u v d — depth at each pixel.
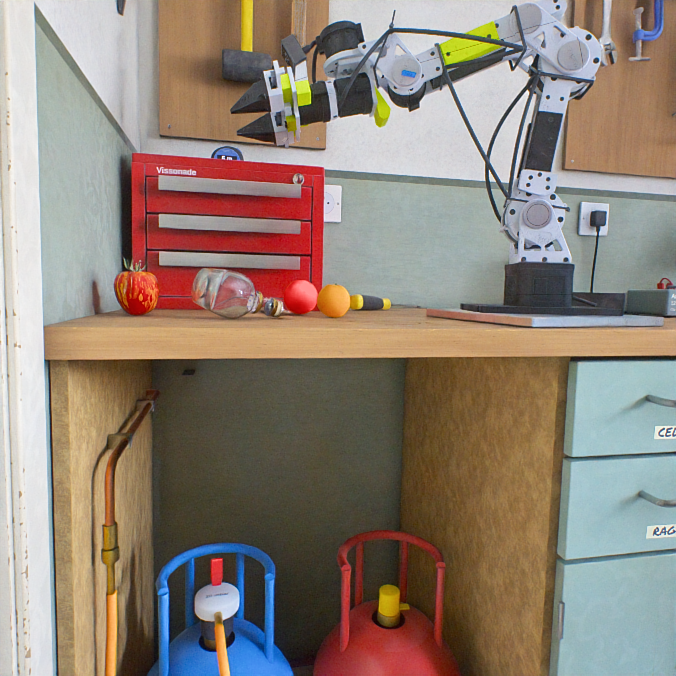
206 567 1.184
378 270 1.207
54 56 0.548
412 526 1.184
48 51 0.530
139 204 0.873
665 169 1.333
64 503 0.547
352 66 0.793
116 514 0.768
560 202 0.745
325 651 0.839
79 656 0.580
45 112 0.522
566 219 1.301
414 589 1.169
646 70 1.294
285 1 1.093
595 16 1.251
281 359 1.177
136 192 0.871
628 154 1.305
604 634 0.690
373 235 1.197
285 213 0.927
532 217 0.743
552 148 0.736
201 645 0.902
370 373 1.226
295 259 0.905
